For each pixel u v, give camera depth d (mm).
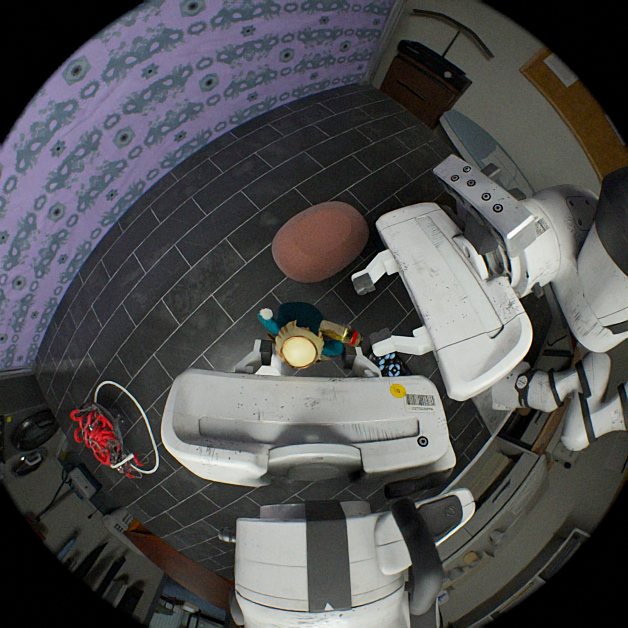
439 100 691
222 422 126
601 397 174
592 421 167
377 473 112
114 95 154
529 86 271
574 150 314
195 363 464
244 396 141
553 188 110
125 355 439
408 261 188
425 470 116
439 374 532
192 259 474
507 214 88
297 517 76
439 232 188
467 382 121
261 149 508
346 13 204
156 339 454
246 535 66
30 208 154
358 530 63
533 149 536
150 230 462
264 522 68
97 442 319
